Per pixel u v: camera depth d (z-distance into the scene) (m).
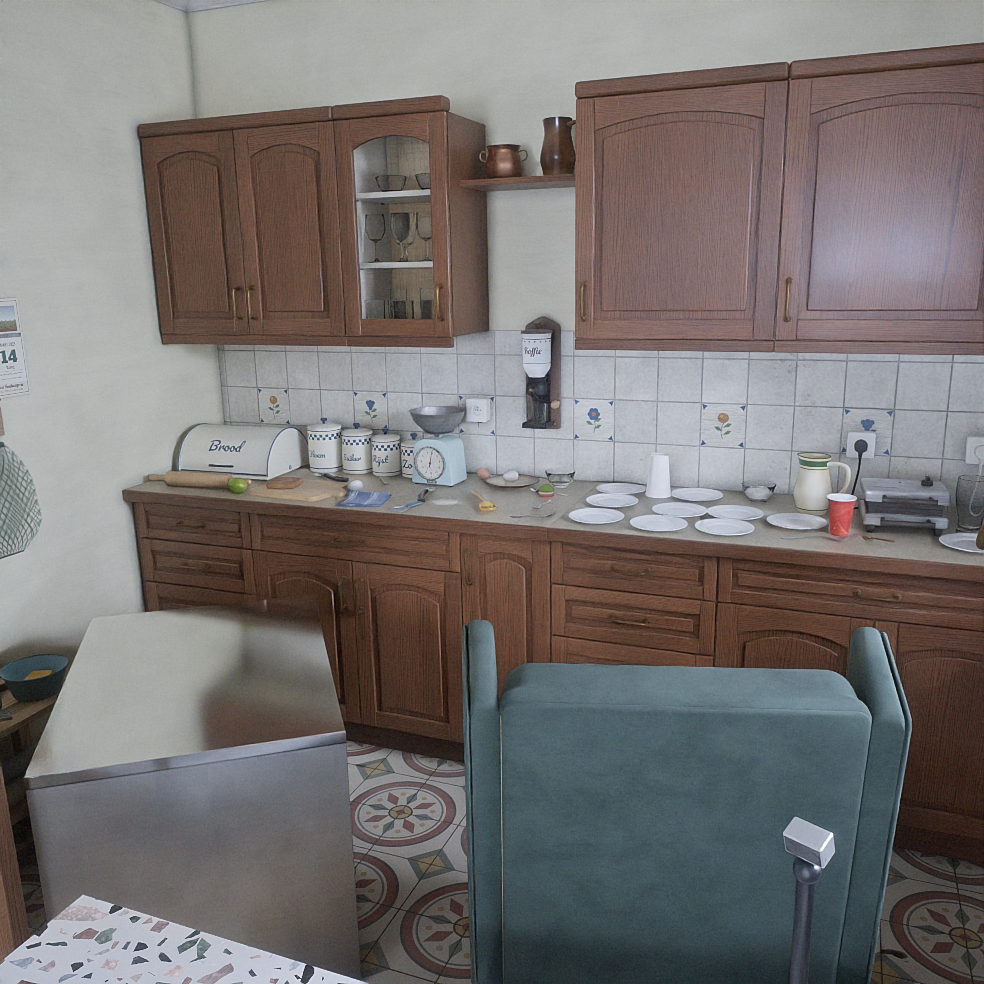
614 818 1.307
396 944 2.299
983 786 2.438
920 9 2.576
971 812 2.475
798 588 2.498
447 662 2.977
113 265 3.180
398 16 3.136
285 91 3.359
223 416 3.802
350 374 3.530
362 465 3.460
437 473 3.230
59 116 2.923
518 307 3.220
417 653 3.016
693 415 3.076
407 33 3.139
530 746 1.266
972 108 2.302
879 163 2.407
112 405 3.222
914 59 2.311
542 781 1.291
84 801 1.890
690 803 1.282
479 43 3.056
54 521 3.019
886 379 2.828
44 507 2.977
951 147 2.338
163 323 3.391
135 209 3.258
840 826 1.274
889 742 1.211
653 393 3.109
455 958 2.249
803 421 2.949
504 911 1.408
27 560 2.929
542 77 3.005
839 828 1.276
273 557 3.141
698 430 3.081
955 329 2.429
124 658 2.412
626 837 1.319
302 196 3.058
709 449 3.083
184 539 3.271
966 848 2.563
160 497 3.231
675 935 1.393
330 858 2.071
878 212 2.434
